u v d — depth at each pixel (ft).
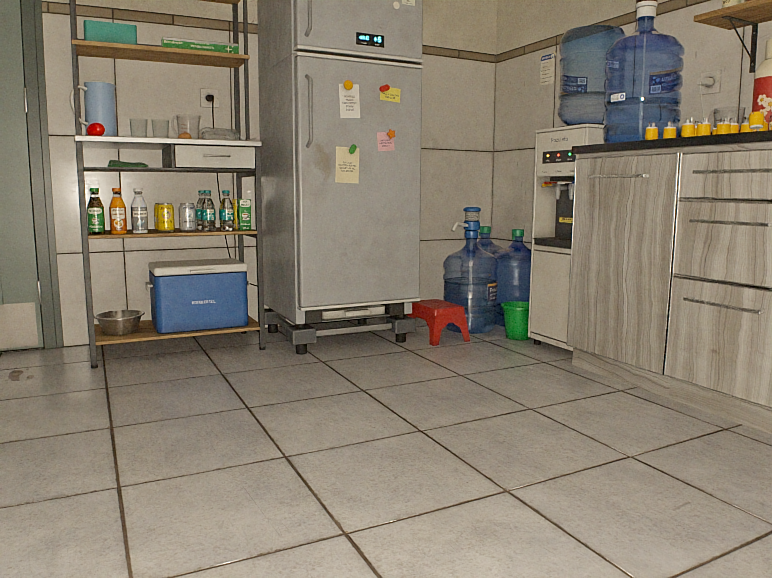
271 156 8.694
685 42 7.631
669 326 6.333
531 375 7.411
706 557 3.628
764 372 5.422
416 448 5.268
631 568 3.535
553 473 4.793
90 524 3.970
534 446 5.315
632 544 3.786
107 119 7.842
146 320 8.861
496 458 5.073
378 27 7.833
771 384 5.368
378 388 6.916
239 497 4.381
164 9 8.550
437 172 10.959
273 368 7.653
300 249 7.803
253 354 8.311
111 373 7.365
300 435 5.536
